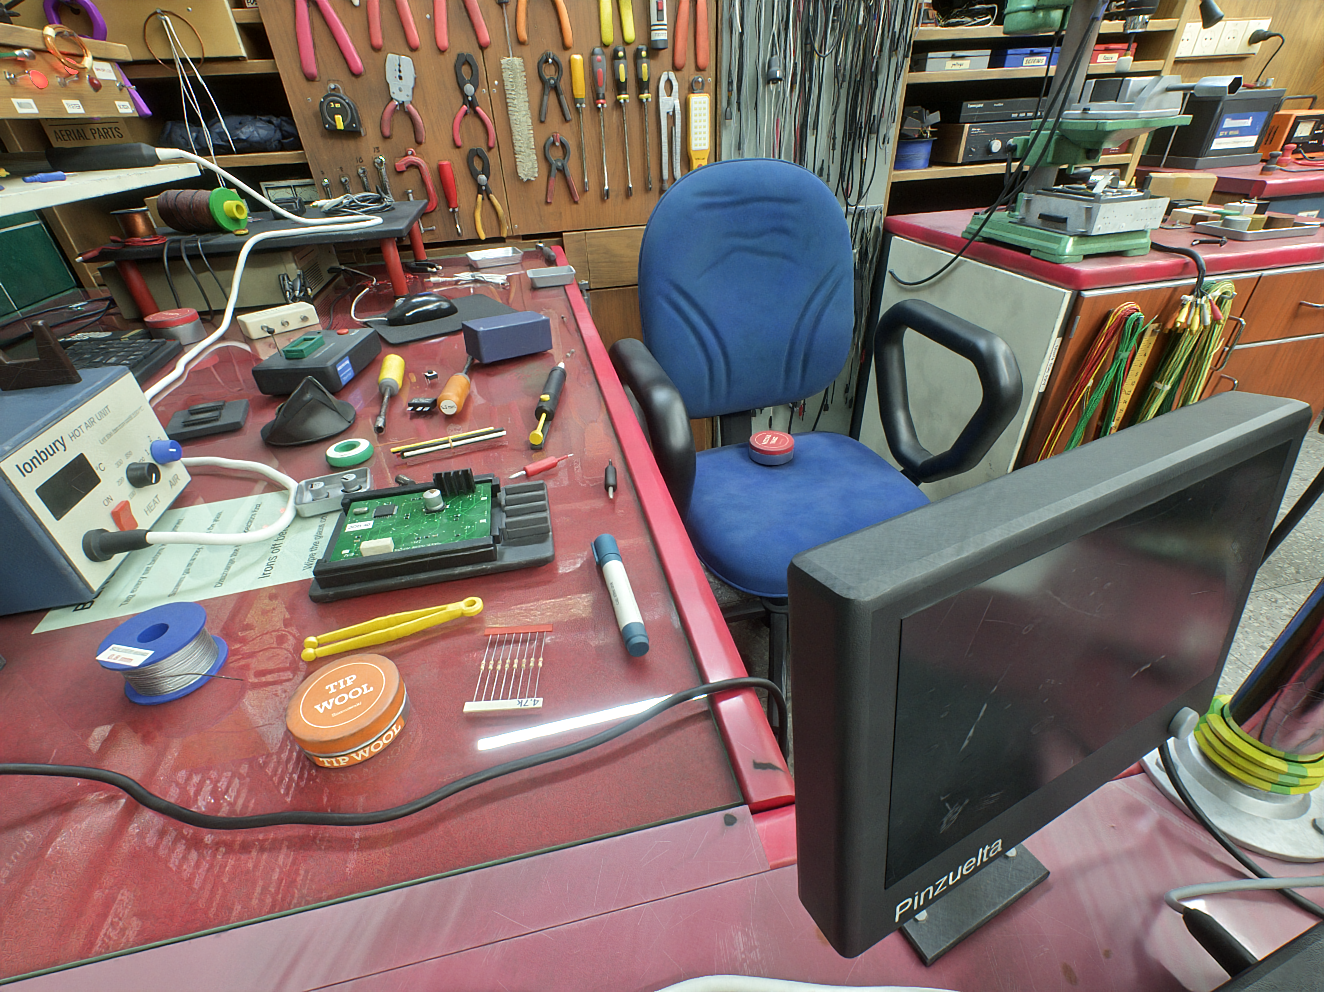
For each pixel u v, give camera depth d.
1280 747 0.252
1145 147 2.054
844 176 1.512
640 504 0.508
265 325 0.931
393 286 1.093
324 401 0.626
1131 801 0.277
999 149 1.616
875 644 0.121
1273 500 0.184
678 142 1.396
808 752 0.148
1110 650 0.169
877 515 1.048
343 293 1.147
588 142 1.371
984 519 0.136
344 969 0.236
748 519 1.047
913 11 1.385
